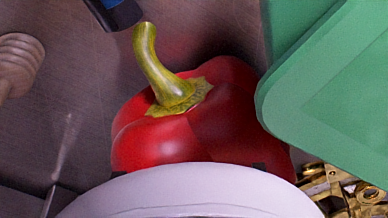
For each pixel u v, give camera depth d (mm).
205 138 204
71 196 284
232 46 253
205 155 204
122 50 244
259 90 125
